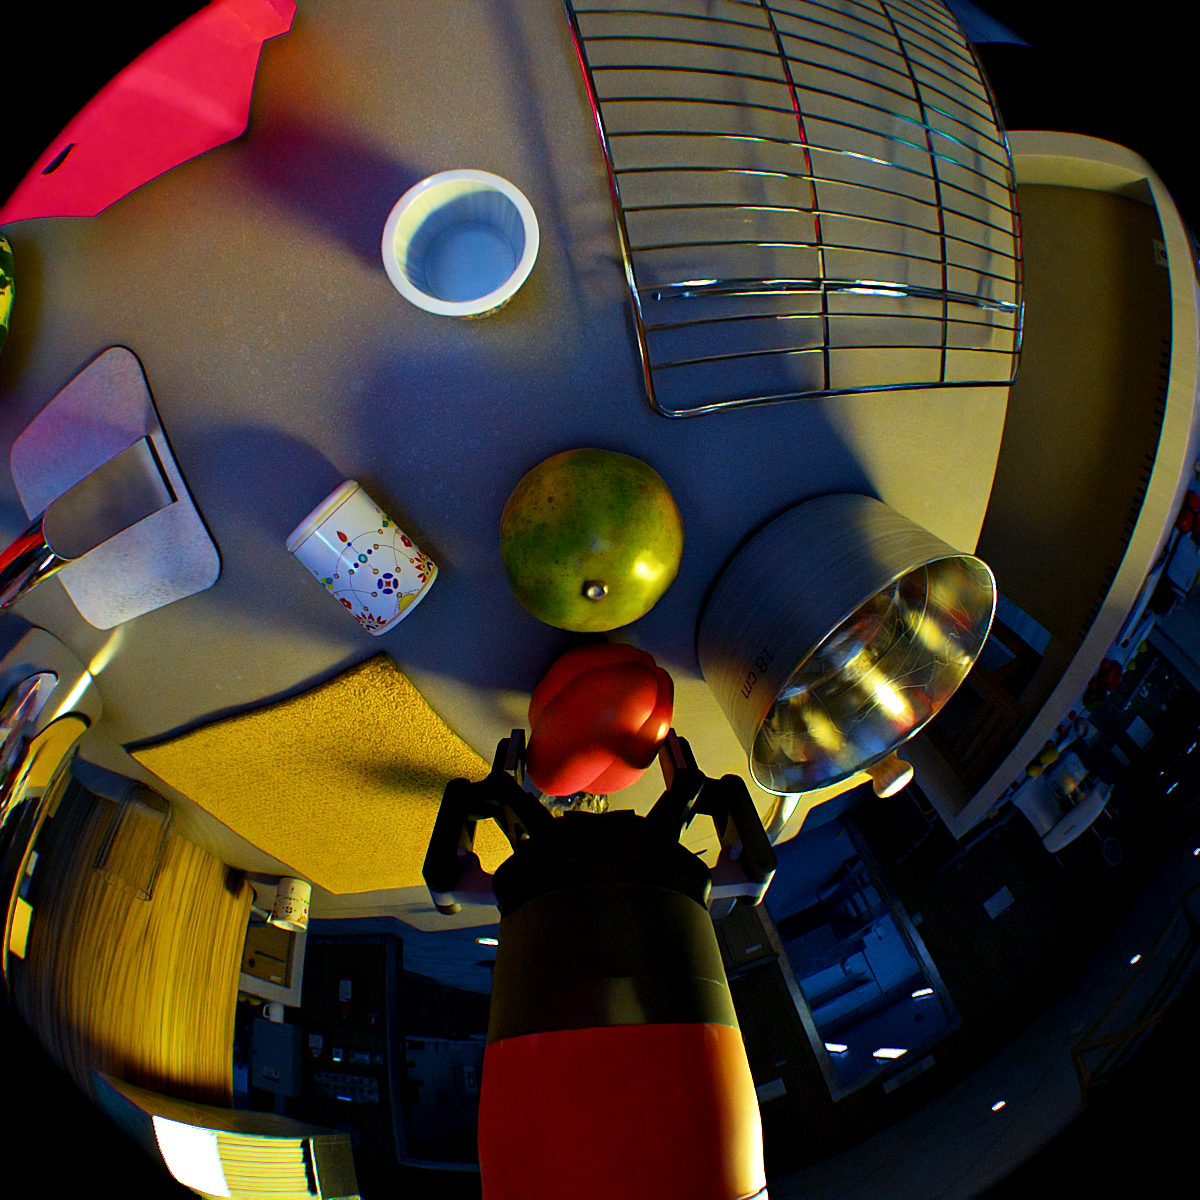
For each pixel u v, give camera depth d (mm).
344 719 247
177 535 160
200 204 84
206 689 217
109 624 170
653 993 79
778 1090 1554
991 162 106
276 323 128
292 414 151
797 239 146
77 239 57
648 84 98
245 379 136
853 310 169
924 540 171
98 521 101
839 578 173
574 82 95
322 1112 1478
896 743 255
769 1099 1517
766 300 163
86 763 227
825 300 148
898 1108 1118
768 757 261
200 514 160
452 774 296
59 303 71
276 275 117
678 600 251
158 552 160
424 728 263
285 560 187
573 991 80
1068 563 896
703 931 105
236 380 135
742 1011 2103
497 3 61
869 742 266
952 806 1382
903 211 136
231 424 145
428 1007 3855
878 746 261
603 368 171
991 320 175
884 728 265
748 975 2262
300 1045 1954
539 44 80
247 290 116
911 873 2527
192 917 266
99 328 92
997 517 1172
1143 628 808
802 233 144
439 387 162
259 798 281
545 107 101
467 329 151
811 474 220
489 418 174
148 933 205
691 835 454
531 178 119
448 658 242
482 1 59
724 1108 52
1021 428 949
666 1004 76
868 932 4384
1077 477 785
